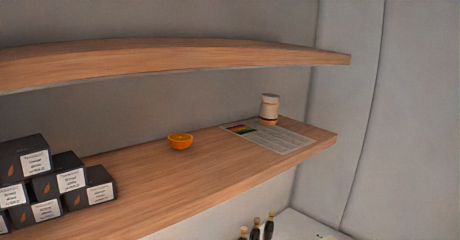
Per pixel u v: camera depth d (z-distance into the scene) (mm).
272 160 826
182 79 909
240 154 848
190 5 844
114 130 779
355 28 1282
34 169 414
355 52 1310
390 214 1306
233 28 1005
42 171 428
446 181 1069
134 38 690
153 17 766
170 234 1059
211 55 520
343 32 1333
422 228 1173
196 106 985
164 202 579
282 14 1186
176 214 566
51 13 549
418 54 1097
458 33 927
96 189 522
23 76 291
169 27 816
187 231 1128
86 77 362
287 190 1680
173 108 916
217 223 1262
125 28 714
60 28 580
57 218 461
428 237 1146
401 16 1116
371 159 1359
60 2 557
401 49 1154
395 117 1236
